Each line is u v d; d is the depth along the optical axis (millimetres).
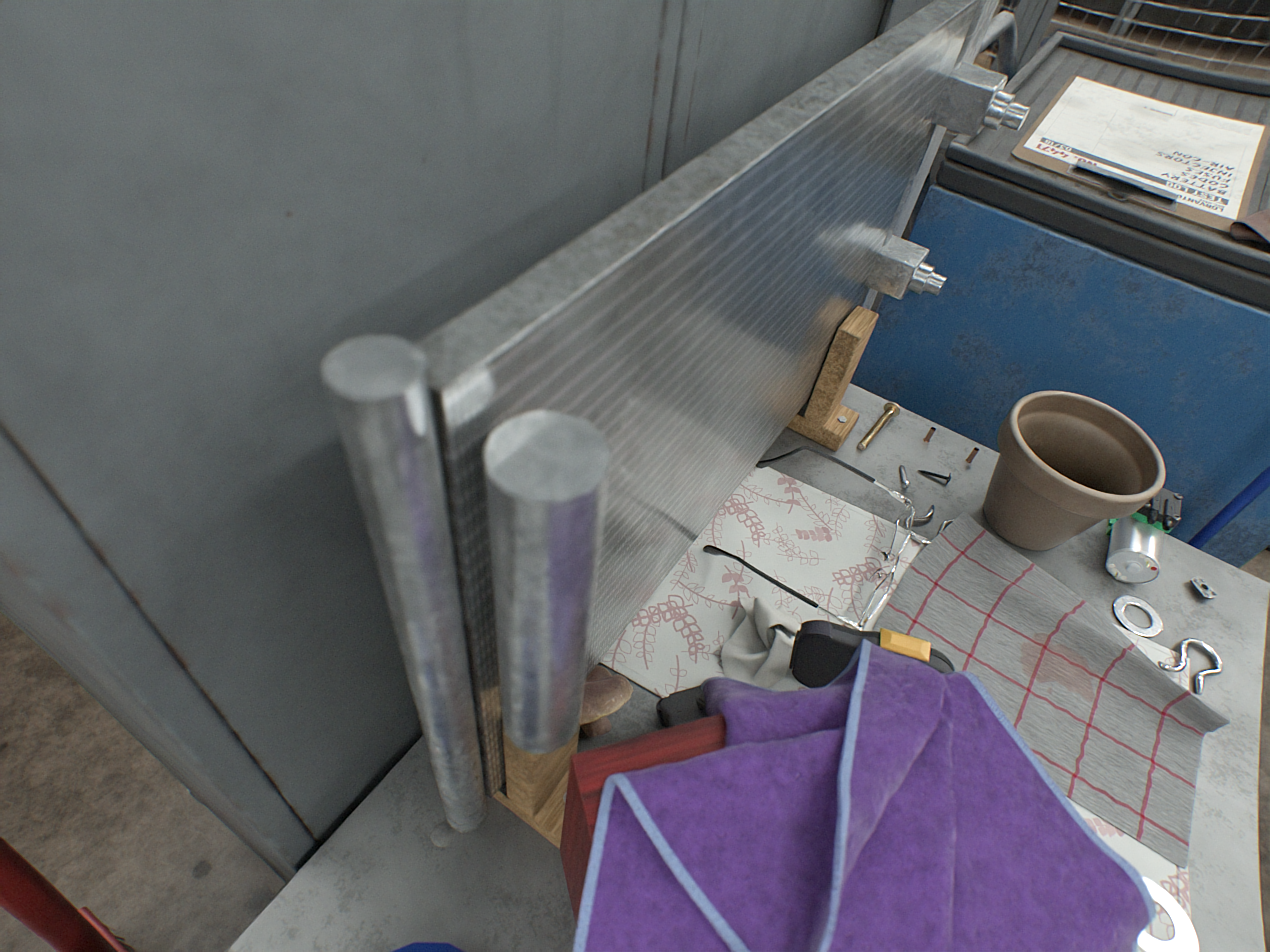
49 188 163
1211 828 480
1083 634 544
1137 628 573
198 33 172
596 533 212
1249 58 4349
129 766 1247
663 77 346
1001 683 528
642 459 338
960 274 846
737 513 604
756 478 632
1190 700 509
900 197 547
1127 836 468
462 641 264
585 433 205
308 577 306
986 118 491
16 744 1254
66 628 222
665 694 495
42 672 1334
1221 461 809
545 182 310
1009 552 610
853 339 586
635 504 363
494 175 282
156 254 188
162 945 1097
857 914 275
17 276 166
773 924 266
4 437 179
